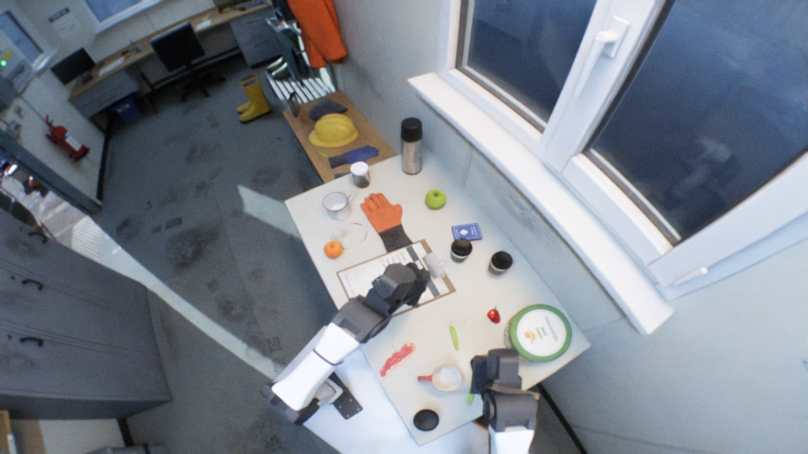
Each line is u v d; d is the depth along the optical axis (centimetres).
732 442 40.7
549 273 92.9
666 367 58.5
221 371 158.3
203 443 138.5
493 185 97.9
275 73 222.7
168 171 236.0
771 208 25.3
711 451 47.1
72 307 111.6
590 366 92.1
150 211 216.7
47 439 85.3
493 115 77.1
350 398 90.6
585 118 49.5
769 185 24.7
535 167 70.1
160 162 243.0
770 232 26.5
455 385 80.4
